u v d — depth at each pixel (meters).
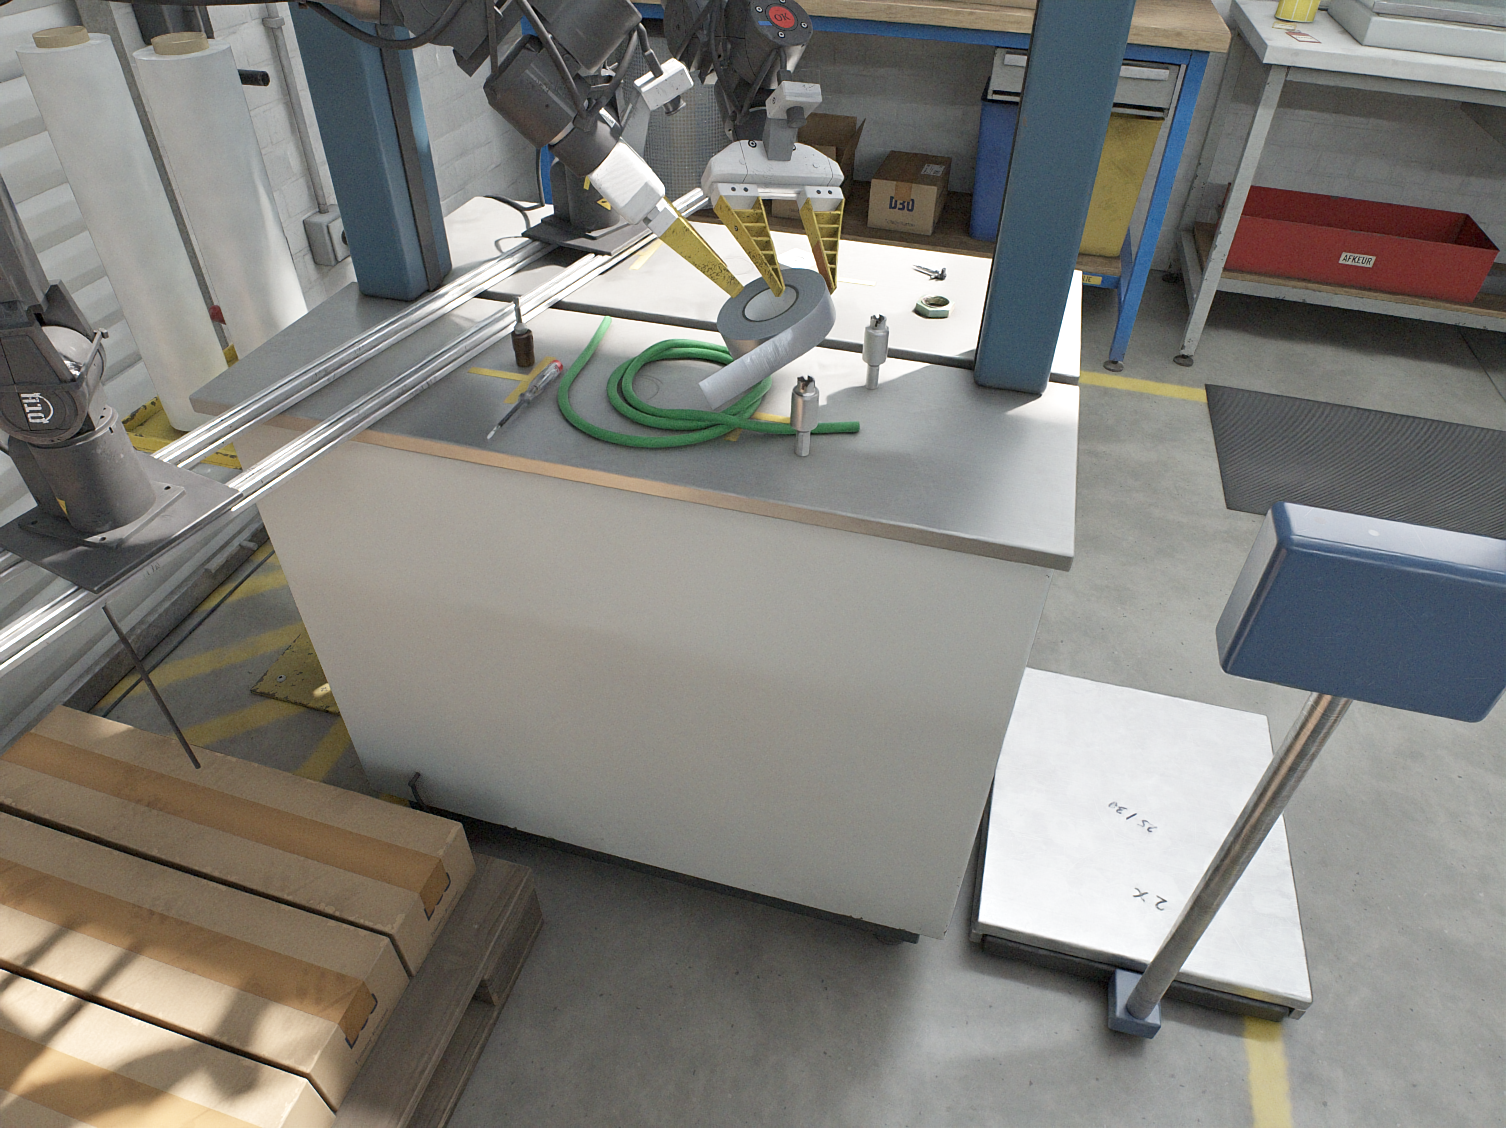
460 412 0.923
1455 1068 1.219
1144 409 2.503
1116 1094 1.197
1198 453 2.347
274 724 1.633
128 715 1.638
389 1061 1.076
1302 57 2.127
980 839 1.488
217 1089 0.944
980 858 1.404
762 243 0.818
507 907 1.229
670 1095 1.189
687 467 0.858
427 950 1.170
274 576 1.927
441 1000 1.132
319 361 0.956
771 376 0.988
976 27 2.186
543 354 1.015
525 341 0.973
